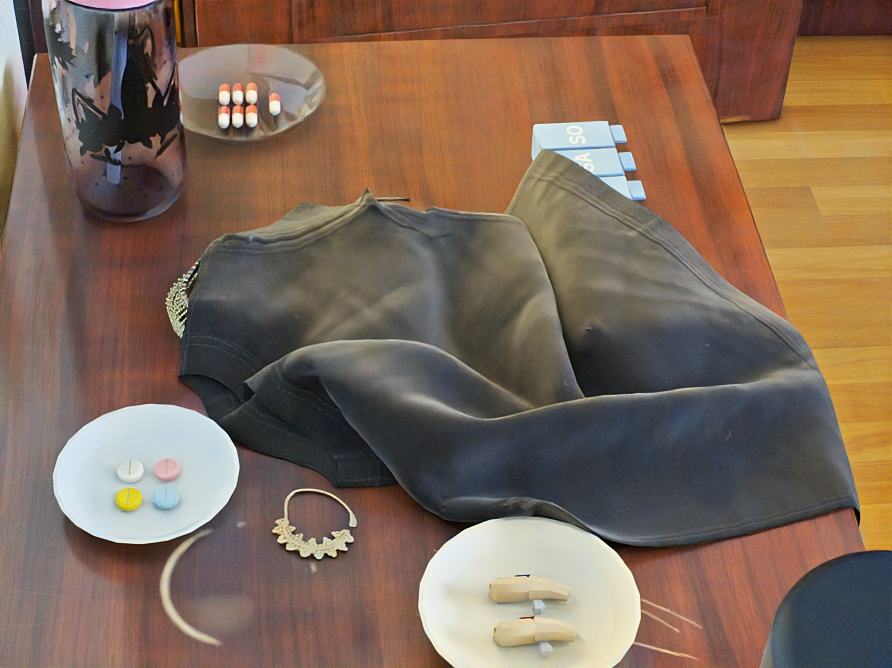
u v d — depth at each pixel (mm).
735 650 737
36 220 946
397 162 992
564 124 983
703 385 851
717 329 863
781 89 2404
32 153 992
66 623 739
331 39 2196
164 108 899
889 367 2071
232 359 849
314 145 1003
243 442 820
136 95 879
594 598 750
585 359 849
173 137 918
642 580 765
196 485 797
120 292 902
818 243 2246
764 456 821
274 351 853
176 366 862
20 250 927
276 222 943
